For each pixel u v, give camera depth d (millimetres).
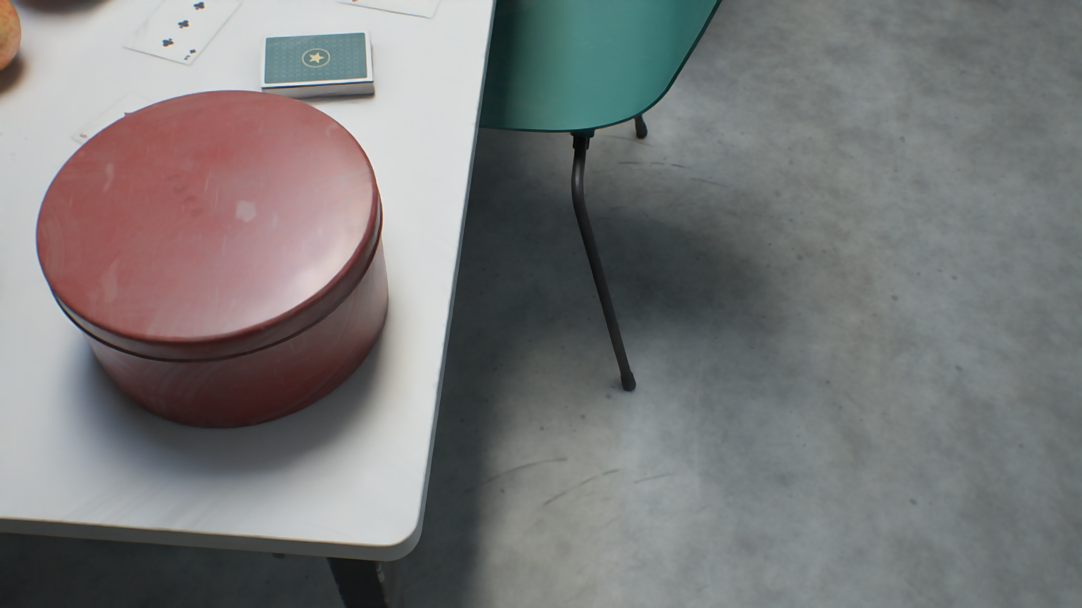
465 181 740
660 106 1858
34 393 619
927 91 1919
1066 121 1888
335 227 574
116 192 581
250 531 573
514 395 1476
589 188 1727
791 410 1484
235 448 603
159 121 617
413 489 593
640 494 1392
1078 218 1742
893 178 1777
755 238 1678
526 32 1306
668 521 1370
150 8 839
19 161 731
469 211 1683
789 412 1481
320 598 1285
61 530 581
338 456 603
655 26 1276
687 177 1754
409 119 776
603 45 1291
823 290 1620
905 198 1750
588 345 1535
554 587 1308
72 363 632
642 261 1637
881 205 1737
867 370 1532
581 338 1542
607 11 1331
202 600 1276
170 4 842
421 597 1292
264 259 558
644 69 1233
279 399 597
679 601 1305
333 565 717
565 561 1329
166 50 808
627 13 1319
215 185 588
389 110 780
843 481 1419
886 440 1461
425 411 624
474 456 1414
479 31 841
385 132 766
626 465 1417
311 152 608
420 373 640
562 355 1522
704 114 1851
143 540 586
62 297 538
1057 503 1414
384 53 819
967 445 1463
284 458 601
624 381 1469
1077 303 1630
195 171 594
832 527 1376
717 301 1596
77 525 573
